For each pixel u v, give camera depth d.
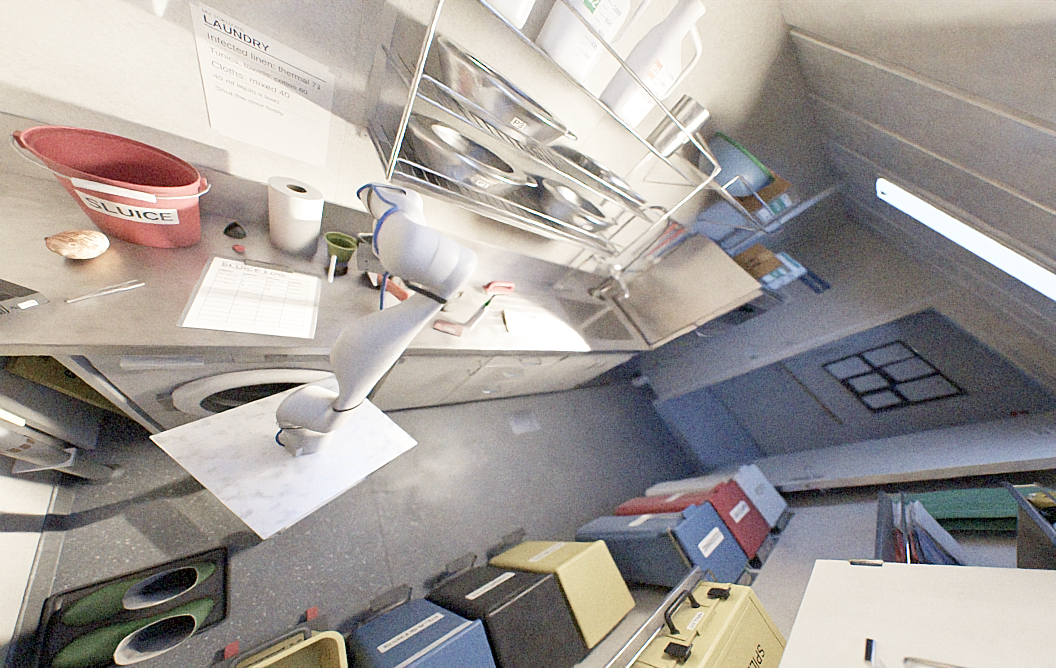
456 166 0.709
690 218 1.511
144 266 0.671
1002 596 0.457
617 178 1.030
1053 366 1.503
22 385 0.740
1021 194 0.752
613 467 2.225
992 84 0.561
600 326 1.994
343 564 1.150
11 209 0.610
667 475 2.491
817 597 0.569
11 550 0.725
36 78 0.551
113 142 0.620
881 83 0.753
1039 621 0.405
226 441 0.666
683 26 0.608
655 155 1.095
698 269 1.643
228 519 1.070
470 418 1.854
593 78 0.807
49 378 0.772
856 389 3.118
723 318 1.647
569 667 0.863
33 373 0.733
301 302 0.810
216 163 0.748
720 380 2.618
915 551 0.717
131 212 0.617
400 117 0.766
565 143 0.955
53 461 0.759
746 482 1.484
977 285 1.417
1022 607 0.431
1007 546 0.883
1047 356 1.514
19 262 0.565
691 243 1.663
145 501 1.000
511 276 1.507
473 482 1.611
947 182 0.908
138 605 0.711
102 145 0.616
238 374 0.827
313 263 0.919
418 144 0.696
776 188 1.157
